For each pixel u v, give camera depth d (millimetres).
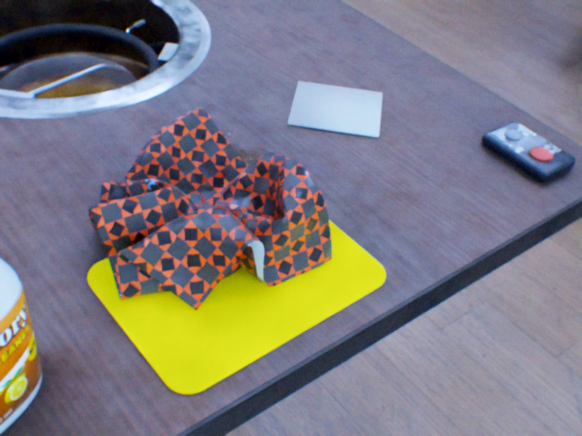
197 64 928
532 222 743
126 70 1073
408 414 1422
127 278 614
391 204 748
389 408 1429
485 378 1500
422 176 788
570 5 2923
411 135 845
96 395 552
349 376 1480
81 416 538
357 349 632
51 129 803
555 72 2497
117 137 801
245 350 592
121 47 1142
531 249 1808
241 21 1029
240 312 622
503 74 2460
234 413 559
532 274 1742
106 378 564
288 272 654
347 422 1399
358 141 828
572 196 780
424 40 2605
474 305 1652
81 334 595
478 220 739
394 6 2798
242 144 808
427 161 809
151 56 1034
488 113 893
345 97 892
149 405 549
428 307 677
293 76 926
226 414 552
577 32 2744
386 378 1482
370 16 2718
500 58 2544
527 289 1703
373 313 635
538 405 1460
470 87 937
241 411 564
